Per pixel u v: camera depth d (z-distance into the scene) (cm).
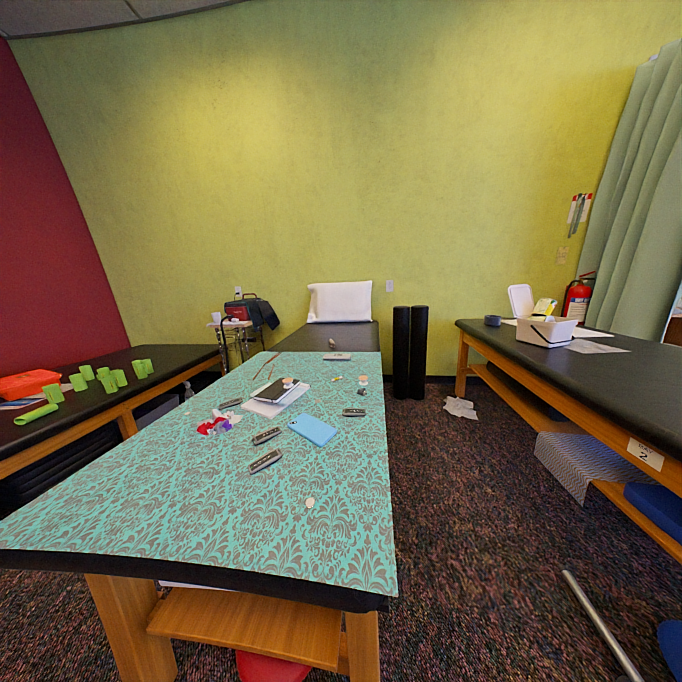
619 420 66.2
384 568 32.5
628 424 64.1
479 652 70.8
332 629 54.6
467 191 179.9
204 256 228.2
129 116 204.3
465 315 205.0
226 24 176.9
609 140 161.8
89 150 217.6
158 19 182.8
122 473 51.7
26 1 178.8
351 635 44.8
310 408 71.8
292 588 33.0
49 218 214.1
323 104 179.4
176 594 62.4
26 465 111.8
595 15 149.5
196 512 41.7
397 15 161.0
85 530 40.8
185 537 38.0
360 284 203.2
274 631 54.9
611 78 154.7
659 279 139.2
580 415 82.2
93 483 49.9
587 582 84.9
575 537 97.2
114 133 210.1
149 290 248.6
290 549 35.2
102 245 242.3
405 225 192.7
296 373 99.0
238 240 218.4
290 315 231.2
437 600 80.1
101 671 73.4
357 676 47.5
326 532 37.1
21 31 196.9
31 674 75.4
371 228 197.4
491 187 177.1
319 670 68.8
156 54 189.1
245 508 41.7
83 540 39.4
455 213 185.0
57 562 39.4
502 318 186.6
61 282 218.9
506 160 171.6
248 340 219.3
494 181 175.8
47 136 217.8
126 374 175.2
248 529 38.3
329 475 47.3
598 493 114.7
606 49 152.1
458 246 191.0
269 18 171.9
